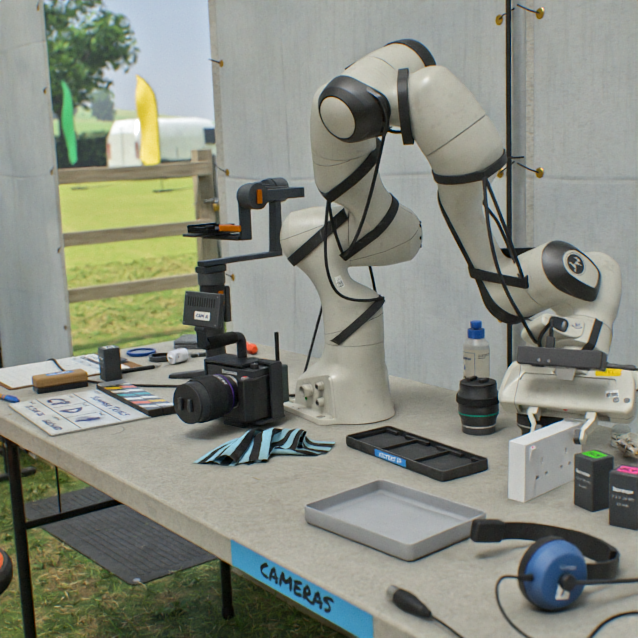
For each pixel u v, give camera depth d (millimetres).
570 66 1826
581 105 1818
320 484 1523
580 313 1538
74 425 1883
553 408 1513
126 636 2614
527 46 1899
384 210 1759
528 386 1528
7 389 2214
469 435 1740
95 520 3461
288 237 1807
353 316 1812
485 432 1735
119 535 3315
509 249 1596
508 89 1907
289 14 2465
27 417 1956
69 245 6230
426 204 2178
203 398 1745
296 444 1685
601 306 1548
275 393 1828
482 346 1856
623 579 1101
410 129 1511
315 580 1195
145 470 1622
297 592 1225
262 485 1529
